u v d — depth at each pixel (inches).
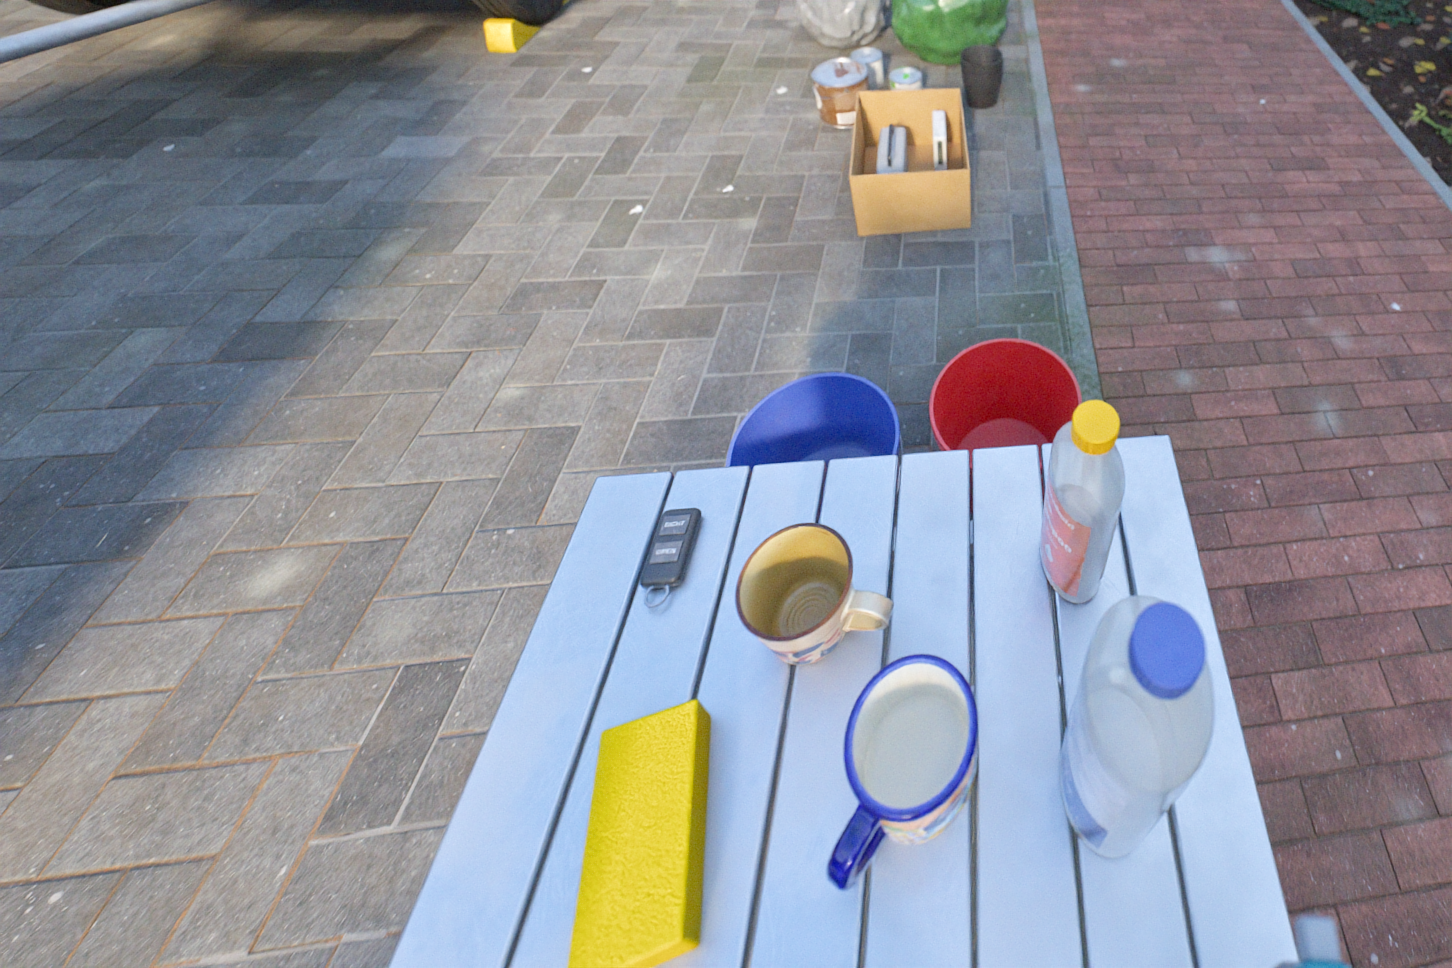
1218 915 19.14
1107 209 84.46
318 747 40.93
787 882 18.96
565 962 17.55
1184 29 124.84
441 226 73.52
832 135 91.59
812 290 70.87
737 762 20.81
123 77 88.91
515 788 19.97
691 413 59.32
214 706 41.96
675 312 67.37
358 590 47.25
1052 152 92.63
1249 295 75.34
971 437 59.32
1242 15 131.45
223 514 50.21
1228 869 19.87
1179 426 62.18
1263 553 54.11
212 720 41.46
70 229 69.20
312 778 39.86
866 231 77.29
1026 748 21.62
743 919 18.36
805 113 95.02
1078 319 70.74
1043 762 21.39
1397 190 92.35
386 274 68.10
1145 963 18.34
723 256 73.53
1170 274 76.84
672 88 97.06
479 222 74.42
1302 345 70.56
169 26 98.89
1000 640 23.85
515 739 20.80
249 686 42.88
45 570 46.66
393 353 61.56
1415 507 58.03
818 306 69.36
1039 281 74.40
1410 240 84.65
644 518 25.99
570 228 74.83
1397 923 38.89
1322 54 121.52
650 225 76.17
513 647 45.48
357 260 69.16
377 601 46.83
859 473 28.01
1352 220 86.73
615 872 17.64
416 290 66.89
